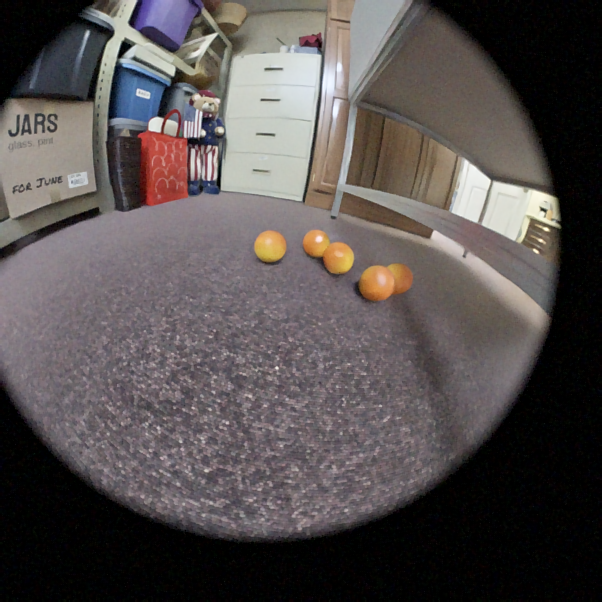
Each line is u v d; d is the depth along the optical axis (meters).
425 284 0.321
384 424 0.072
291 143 1.038
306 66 0.699
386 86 0.330
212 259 0.347
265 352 0.169
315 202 1.107
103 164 0.494
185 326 0.185
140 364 0.118
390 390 0.107
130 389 0.088
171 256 0.334
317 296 0.273
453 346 0.130
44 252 0.210
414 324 0.199
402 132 0.671
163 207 0.729
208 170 1.096
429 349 0.143
